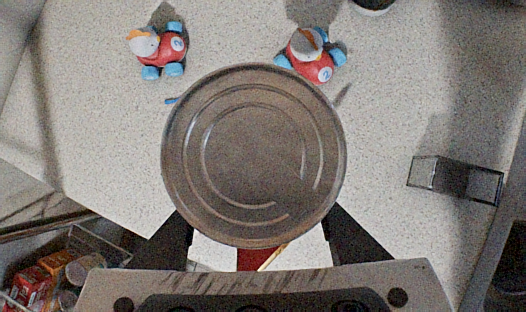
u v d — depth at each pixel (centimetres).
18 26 53.7
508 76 45.1
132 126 52.5
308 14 50.0
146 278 9.1
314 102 12.5
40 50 56.4
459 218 44.9
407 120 47.0
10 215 67.6
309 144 12.6
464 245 44.4
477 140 45.3
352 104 48.2
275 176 12.5
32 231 73.8
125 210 51.7
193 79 51.7
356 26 48.9
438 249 45.0
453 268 44.4
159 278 9.1
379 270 9.1
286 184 12.5
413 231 45.7
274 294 7.3
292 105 12.5
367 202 47.0
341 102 48.5
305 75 46.3
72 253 88.5
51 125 54.8
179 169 12.7
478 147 45.2
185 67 52.0
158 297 7.0
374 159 47.3
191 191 12.7
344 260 12.4
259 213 12.7
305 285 8.8
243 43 51.1
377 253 12.6
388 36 48.2
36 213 76.9
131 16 54.1
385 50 48.1
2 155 56.1
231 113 12.6
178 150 12.7
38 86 55.9
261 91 12.5
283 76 12.5
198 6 52.5
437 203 45.5
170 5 53.2
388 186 46.7
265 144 12.6
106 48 54.3
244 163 12.7
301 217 12.7
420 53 47.3
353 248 13.0
